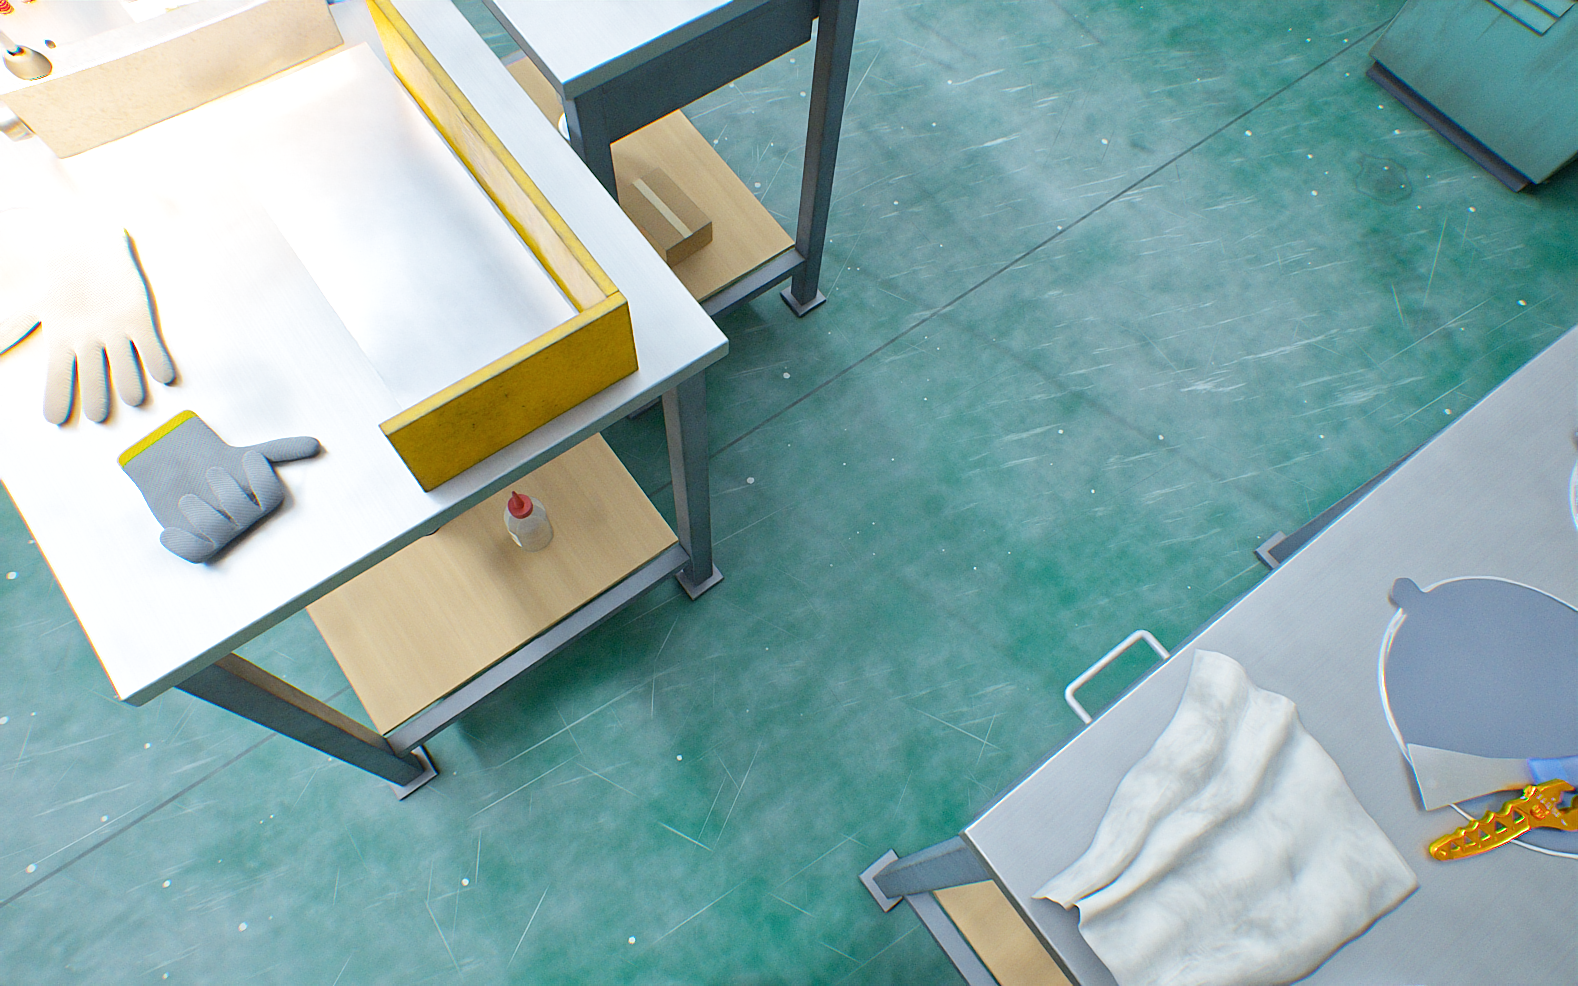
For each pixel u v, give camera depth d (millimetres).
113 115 1136
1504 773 955
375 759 1504
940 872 1198
